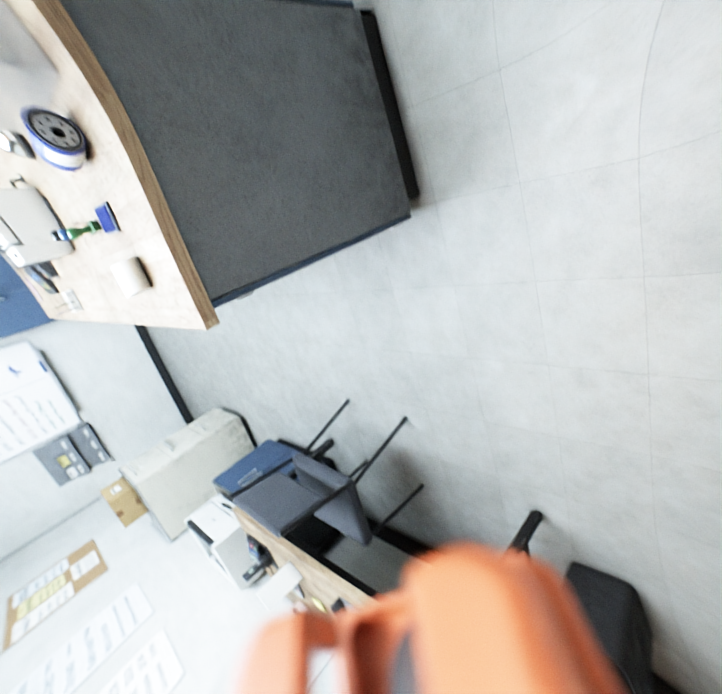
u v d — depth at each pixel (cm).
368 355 207.9
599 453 144.4
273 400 314.0
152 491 322.3
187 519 277.7
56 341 398.9
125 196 88.0
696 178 94.2
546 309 133.2
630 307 115.4
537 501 176.2
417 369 188.0
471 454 190.7
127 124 78.2
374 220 128.7
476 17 107.5
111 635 271.9
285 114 104.3
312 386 262.6
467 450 191.2
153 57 82.7
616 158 101.2
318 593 195.8
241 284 99.2
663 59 90.8
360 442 254.8
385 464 246.9
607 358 126.9
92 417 424.7
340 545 282.5
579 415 143.0
